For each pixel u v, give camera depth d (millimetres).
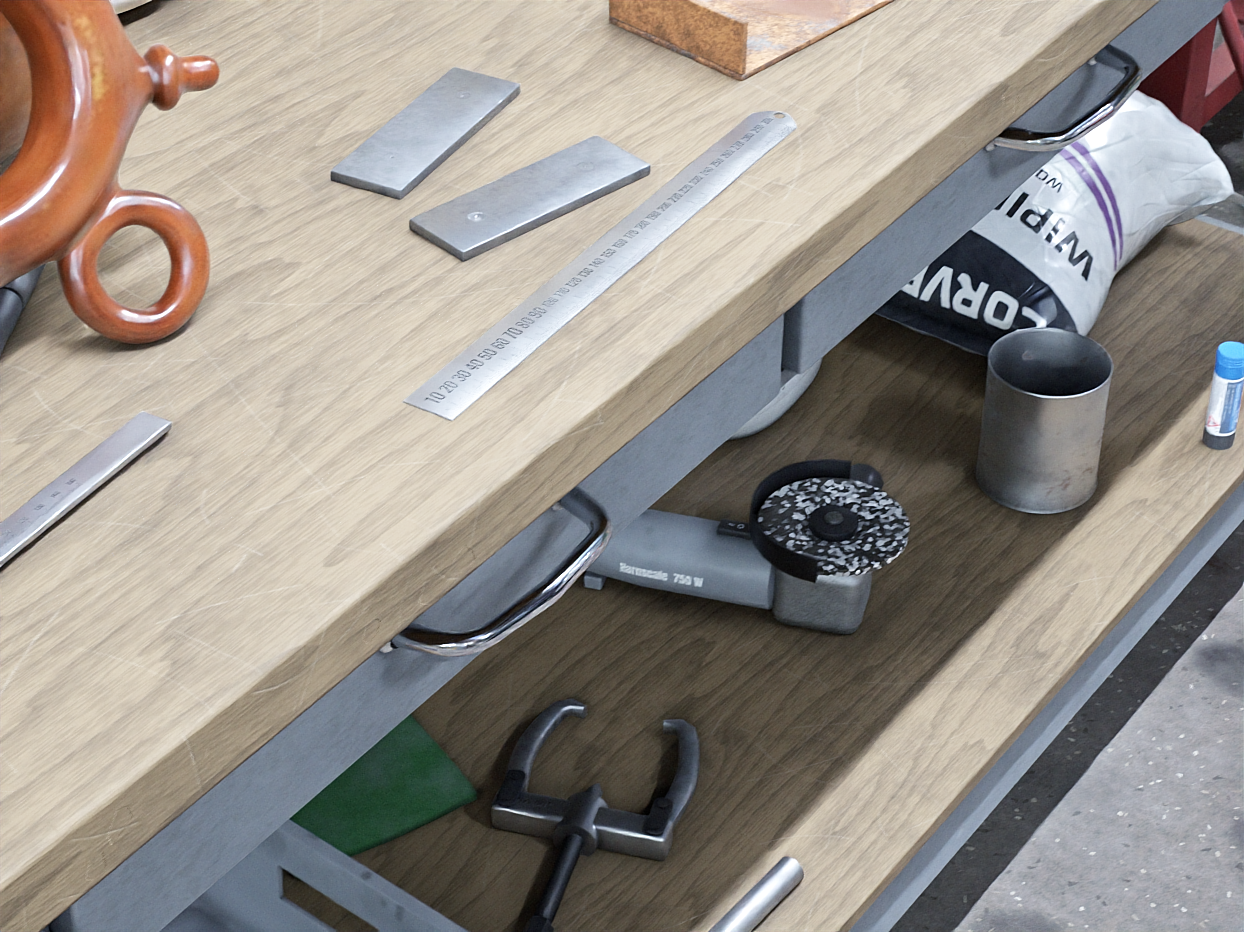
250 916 1825
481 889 1879
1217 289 2496
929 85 1410
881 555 2036
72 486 1117
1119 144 2451
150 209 1198
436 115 1369
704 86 1408
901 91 1405
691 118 1381
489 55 1433
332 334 1221
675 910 1864
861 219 1336
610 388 1190
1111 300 2480
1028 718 2032
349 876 1724
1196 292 2491
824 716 2024
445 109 1374
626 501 1358
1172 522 2215
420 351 1211
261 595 1073
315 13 1470
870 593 2140
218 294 1247
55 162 1163
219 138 1361
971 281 2323
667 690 2046
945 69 1424
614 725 2014
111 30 1170
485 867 1896
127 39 1184
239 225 1295
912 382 2373
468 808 1943
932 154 1378
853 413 2335
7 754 999
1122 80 1616
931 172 1385
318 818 1922
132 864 1110
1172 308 2470
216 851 1159
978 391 2363
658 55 1434
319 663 1067
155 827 1013
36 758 997
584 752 1991
